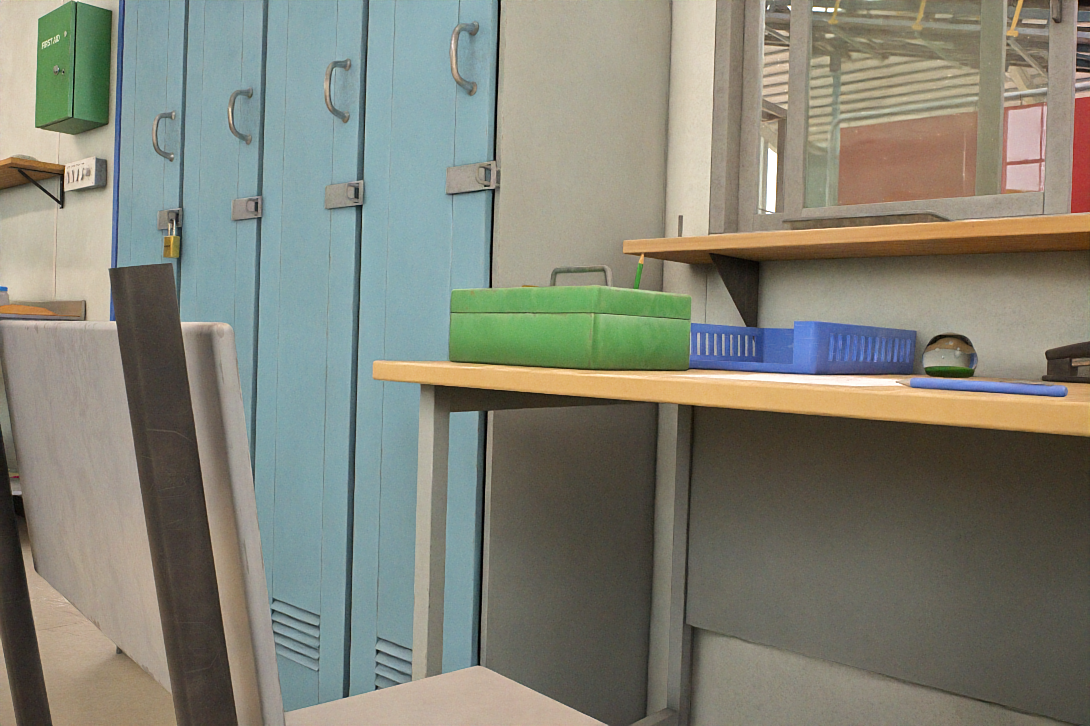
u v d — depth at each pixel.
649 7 1.633
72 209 3.446
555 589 1.502
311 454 1.653
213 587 0.334
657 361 1.084
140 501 0.427
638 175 1.628
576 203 1.503
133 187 2.122
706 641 1.636
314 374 1.648
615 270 1.588
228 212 1.844
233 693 0.369
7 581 0.625
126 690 1.983
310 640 1.655
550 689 1.503
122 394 0.423
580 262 1.517
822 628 1.441
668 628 1.689
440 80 1.433
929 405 0.699
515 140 1.390
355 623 1.567
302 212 1.675
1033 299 1.290
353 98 1.578
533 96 1.416
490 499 1.381
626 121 1.596
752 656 1.576
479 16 1.377
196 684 0.330
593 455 1.563
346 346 1.586
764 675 1.561
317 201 1.645
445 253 1.423
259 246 1.785
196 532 0.327
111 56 3.237
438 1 1.437
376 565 1.530
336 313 1.605
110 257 3.226
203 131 1.912
